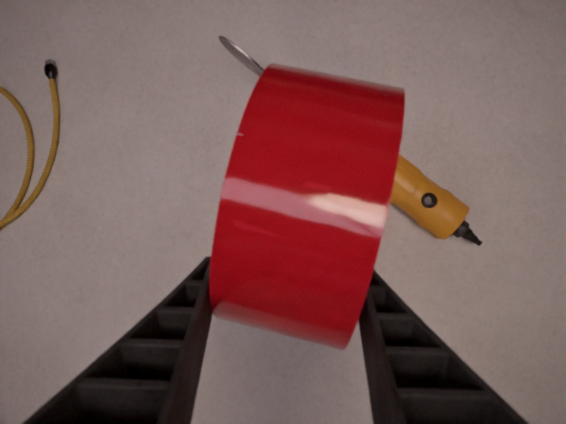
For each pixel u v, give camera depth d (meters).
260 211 0.134
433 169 0.422
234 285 0.145
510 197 0.408
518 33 0.418
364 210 0.131
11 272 0.491
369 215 0.130
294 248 0.135
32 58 0.508
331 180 0.132
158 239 0.464
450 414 0.113
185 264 0.457
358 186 0.132
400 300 0.145
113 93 0.487
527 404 0.392
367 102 0.146
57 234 0.485
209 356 0.445
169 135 0.471
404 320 0.137
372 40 0.441
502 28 0.420
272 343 0.435
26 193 0.496
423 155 0.424
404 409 0.112
